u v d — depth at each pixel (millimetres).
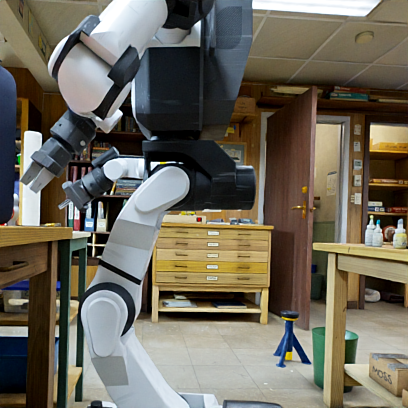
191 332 2758
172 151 854
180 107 813
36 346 1115
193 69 796
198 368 2042
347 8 2327
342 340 1614
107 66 604
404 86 3739
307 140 2943
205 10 697
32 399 1116
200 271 3004
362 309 3799
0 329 2687
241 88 3701
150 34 633
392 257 1161
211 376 1935
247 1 809
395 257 1147
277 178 3455
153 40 780
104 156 1204
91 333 827
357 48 3007
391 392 1372
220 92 813
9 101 719
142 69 813
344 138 3784
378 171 4624
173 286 3021
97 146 3472
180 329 2832
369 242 1377
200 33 774
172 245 2988
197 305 3205
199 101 809
